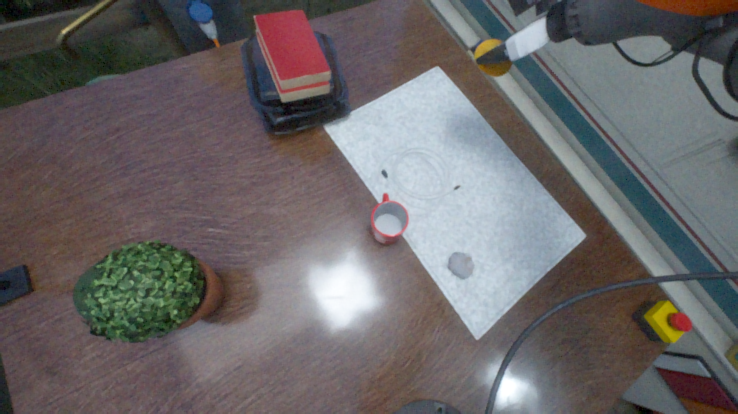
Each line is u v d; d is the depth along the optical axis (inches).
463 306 25.20
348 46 33.88
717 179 29.29
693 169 30.61
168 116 27.77
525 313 25.89
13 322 20.69
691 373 37.66
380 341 23.50
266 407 20.98
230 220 25.20
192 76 29.65
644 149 33.70
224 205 25.57
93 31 38.29
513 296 26.11
